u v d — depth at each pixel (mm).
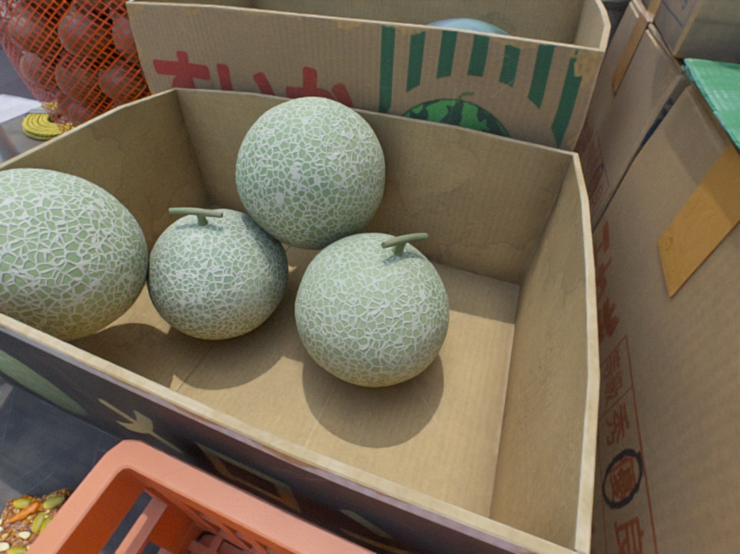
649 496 176
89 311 289
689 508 150
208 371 386
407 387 374
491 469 321
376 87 393
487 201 415
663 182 250
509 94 354
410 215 467
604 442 231
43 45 527
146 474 188
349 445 335
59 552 168
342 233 363
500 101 360
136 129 433
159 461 193
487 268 474
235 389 372
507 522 248
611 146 380
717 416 149
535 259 414
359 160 339
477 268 480
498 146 370
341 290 298
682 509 153
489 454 330
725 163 186
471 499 305
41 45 509
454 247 473
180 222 361
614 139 376
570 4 496
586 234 261
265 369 388
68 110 638
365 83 394
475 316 437
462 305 448
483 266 475
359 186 343
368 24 356
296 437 340
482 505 302
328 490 172
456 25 431
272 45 403
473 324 429
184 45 442
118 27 500
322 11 613
